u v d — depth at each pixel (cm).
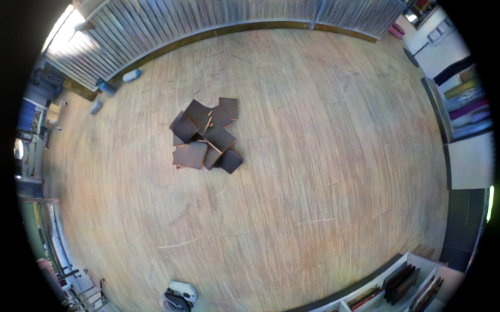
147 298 59.1
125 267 62.5
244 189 71.7
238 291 63.9
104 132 75.5
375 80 82.1
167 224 68.7
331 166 73.3
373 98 79.6
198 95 77.9
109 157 73.1
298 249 67.7
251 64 80.8
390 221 68.6
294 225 69.5
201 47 83.4
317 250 67.5
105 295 50.1
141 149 73.9
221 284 64.4
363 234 68.1
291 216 70.1
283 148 74.3
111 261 62.0
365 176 72.6
